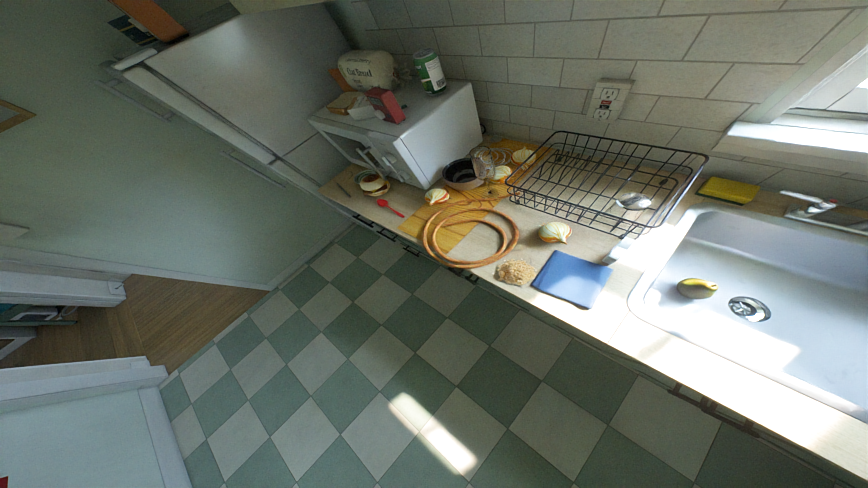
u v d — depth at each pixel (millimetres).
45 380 1273
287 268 1840
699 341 447
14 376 1293
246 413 1398
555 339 1247
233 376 1543
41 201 885
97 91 837
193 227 1265
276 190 1457
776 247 576
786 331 547
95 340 1997
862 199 495
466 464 1064
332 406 1315
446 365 1297
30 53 722
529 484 987
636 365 779
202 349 1708
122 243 1106
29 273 1908
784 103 428
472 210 729
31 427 1155
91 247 1043
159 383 1631
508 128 846
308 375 1437
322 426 1273
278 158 905
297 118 837
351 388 1342
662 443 965
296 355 1523
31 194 862
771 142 447
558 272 572
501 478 1015
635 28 439
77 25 747
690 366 433
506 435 1086
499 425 1110
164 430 1420
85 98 829
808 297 571
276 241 1651
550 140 795
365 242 1907
